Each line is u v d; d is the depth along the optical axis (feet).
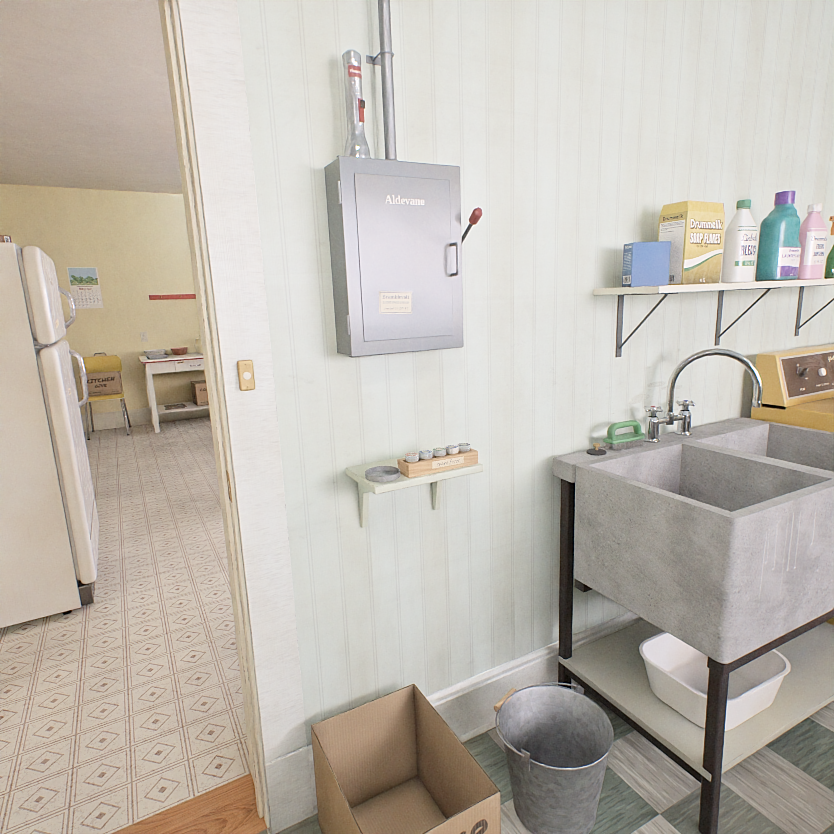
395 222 4.137
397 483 4.209
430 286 4.365
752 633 4.331
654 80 5.543
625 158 5.536
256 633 4.452
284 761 4.747
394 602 5.112
